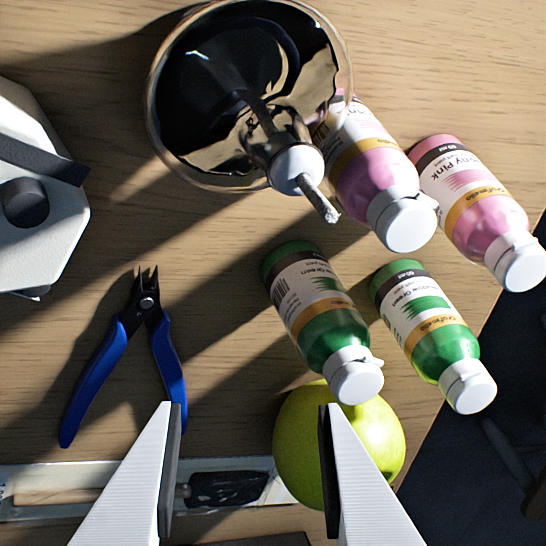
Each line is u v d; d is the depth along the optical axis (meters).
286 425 0.552
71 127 0.423
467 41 0.462
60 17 0.390
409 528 0.159
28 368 0.504
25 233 0.400
